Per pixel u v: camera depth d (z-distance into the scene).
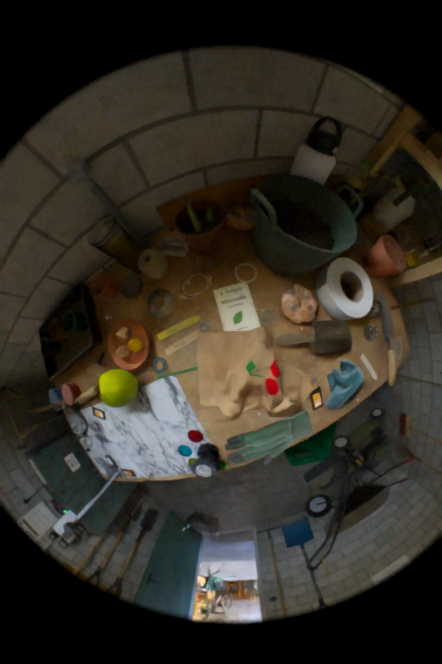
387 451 1.090
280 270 0.311
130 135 0.076
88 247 0.238
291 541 0.689
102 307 0.332
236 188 0.271
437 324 0.476
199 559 0.628
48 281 0.217
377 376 0.326
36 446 0.372
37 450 0.306
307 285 0.335
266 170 0.244
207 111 0.079
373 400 1.167
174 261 0.337
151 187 0.198
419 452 0.574
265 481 1.134
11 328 0.186
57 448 0.444
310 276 0.336
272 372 0.284
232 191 0.277
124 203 0.199
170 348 0.327
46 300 0.257
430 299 0.186
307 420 0.301
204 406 0.318
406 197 0.168
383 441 0.815
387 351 0.329
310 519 0.924
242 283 0.331
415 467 0.563
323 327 0.323
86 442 0.313
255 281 0.335
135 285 0.313
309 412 0.323
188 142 0.132
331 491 1.115
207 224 0.255
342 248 0.210
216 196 0.279
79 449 0.610
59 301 0.306
